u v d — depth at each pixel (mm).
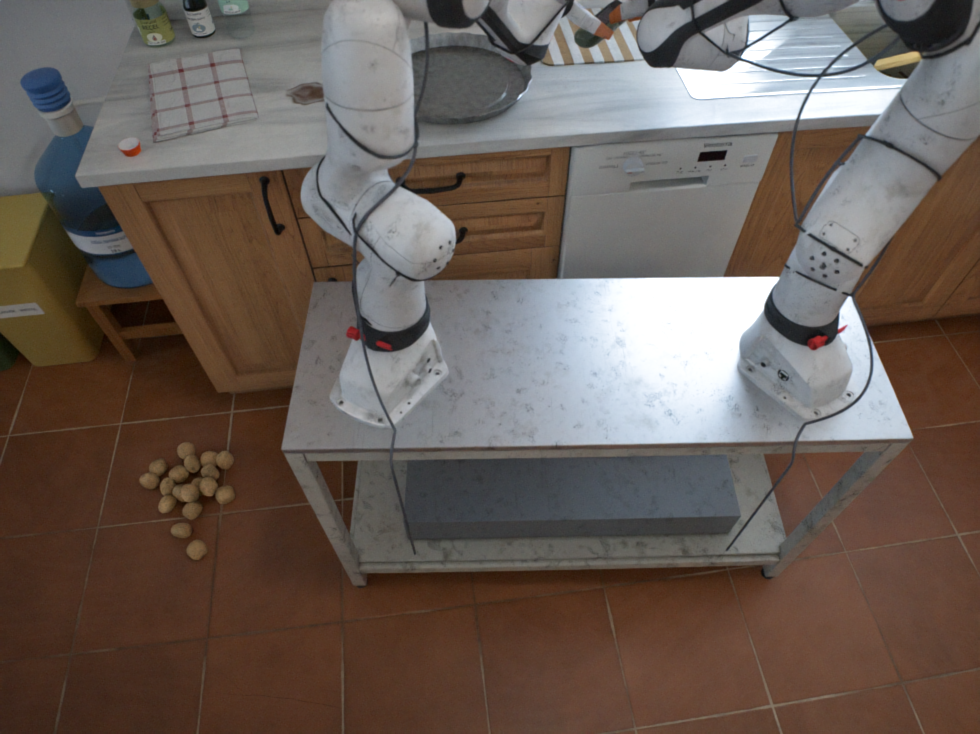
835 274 924
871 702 1552
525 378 1213
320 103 1412
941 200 1696
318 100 1419
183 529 1750
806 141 1487
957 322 2245
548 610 1678
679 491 1599
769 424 1159
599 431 1149
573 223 1561
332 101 803
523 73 1474
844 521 1821
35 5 1568
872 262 1858
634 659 1610
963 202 1713
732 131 1397
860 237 891
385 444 1131
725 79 1475
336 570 1734
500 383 1206
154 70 1462
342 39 741
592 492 1597
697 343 1263
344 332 1273
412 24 1611
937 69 761
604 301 1324
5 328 1943
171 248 1495
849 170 897
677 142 1410
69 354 2077
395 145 841
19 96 1739
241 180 1372
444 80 1460
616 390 1199
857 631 1648
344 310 1305
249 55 1526
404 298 1039
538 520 1555
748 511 1678
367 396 1129
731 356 1246
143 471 1896
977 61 727
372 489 1707
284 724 1519
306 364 1228
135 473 1892
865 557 1761
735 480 1728
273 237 1504
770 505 1687
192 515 1788
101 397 2043
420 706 1545
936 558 1759
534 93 1438
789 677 1585
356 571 1607
